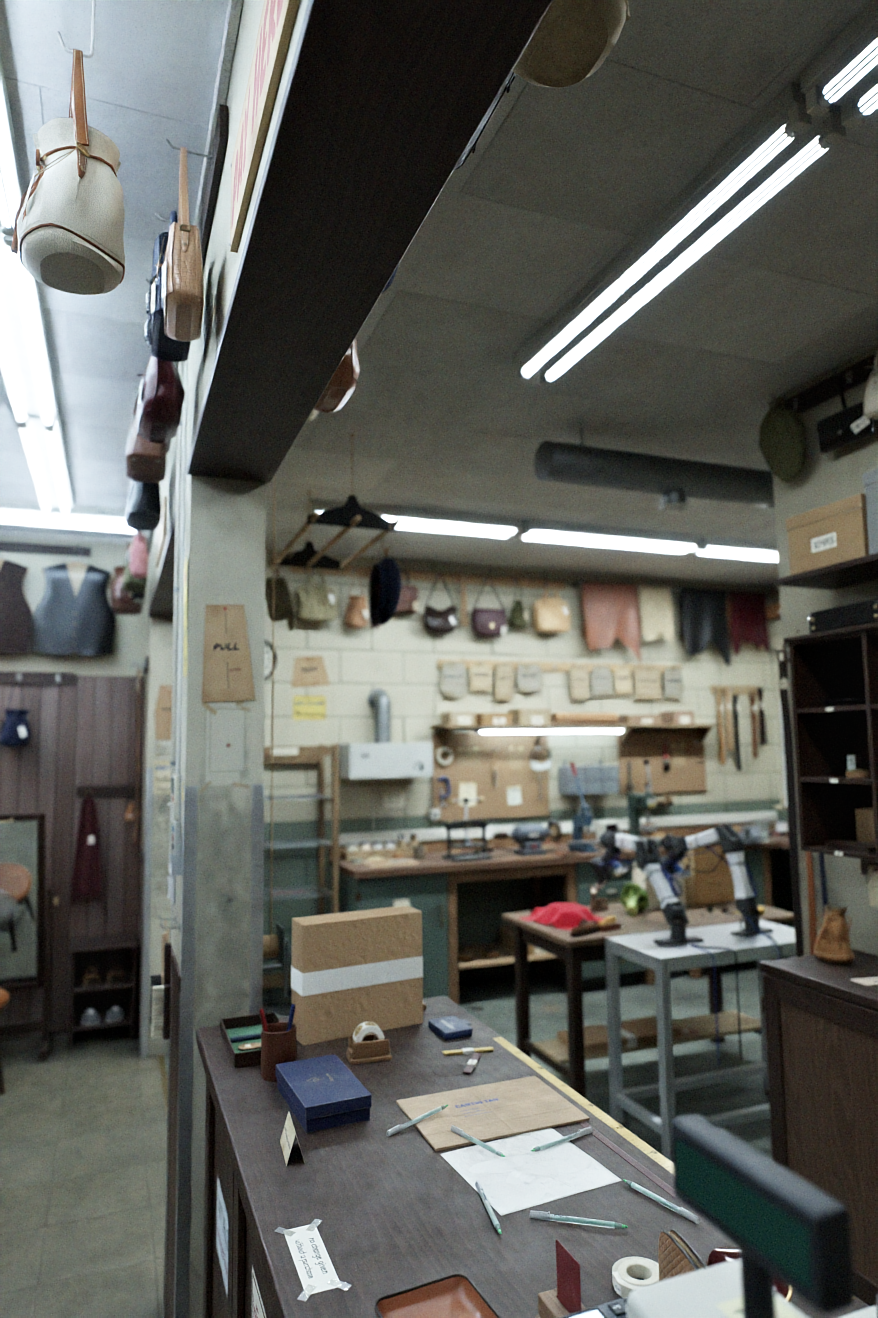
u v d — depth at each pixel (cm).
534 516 478.3
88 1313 237.6
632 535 510.2
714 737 665.1
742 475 365.1
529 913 415.6
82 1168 320.3
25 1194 302.2
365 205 113.7
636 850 371.0
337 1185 128.8
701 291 242.6
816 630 269.2
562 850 567.1
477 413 329.1
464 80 92.6
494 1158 136.5
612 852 394.2
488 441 359.5
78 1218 286.0
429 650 583.3
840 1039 235.4
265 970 520.8
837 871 286.2
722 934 361.0
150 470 275.4
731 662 679.3
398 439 355.8
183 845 213.7
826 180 195.3
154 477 282.1
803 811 267.0
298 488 420.9
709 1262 103.6
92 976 463.5
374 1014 198.4
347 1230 116.7
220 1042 192.5
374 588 368.9
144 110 171.1
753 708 674.7
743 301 248.4
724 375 298.2
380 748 531.6
